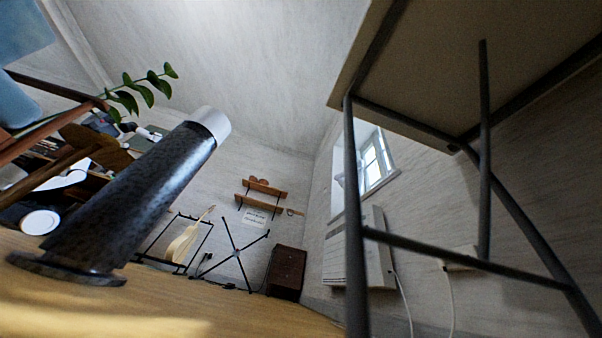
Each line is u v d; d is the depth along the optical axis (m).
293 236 2.633
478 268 0.225
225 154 3.251
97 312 0.259
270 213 2.761
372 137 2.214
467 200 0.534
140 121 3.124
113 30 2.350
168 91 1.305
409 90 0.459
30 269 0.328
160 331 0.265
